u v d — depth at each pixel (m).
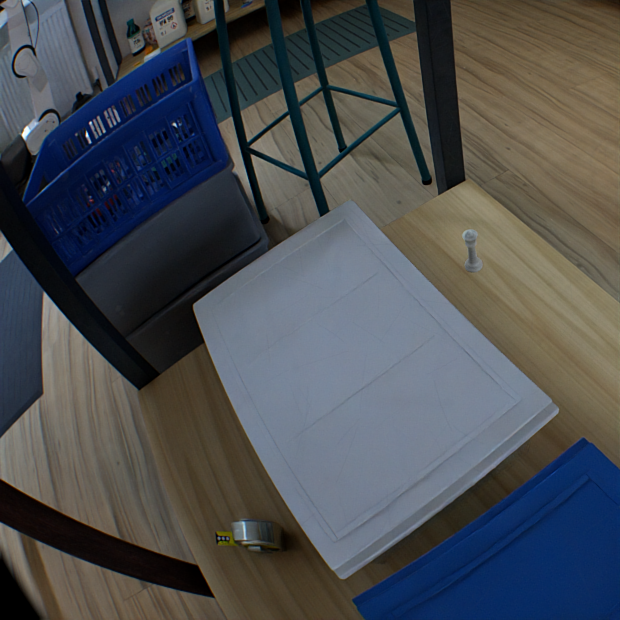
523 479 0.511
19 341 0.721
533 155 1.233
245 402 0.398
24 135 0.944
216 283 0.749
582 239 1.049
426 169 1.122
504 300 0.674
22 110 1.138
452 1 2.007
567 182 1.168
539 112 1.365
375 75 1.528
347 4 2.076
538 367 0.608
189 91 0.519
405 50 1.653
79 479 0.549
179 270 0.672
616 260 1.014
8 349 0.689
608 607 0.299
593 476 0.375
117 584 0.428
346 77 1.529
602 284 0.972
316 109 1.396
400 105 0.971
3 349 0.682
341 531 0.328
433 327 0.469
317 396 0.412
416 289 0.498
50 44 1.123
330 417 0.399
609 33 1.769
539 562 0.326
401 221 0.768
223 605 0.349
